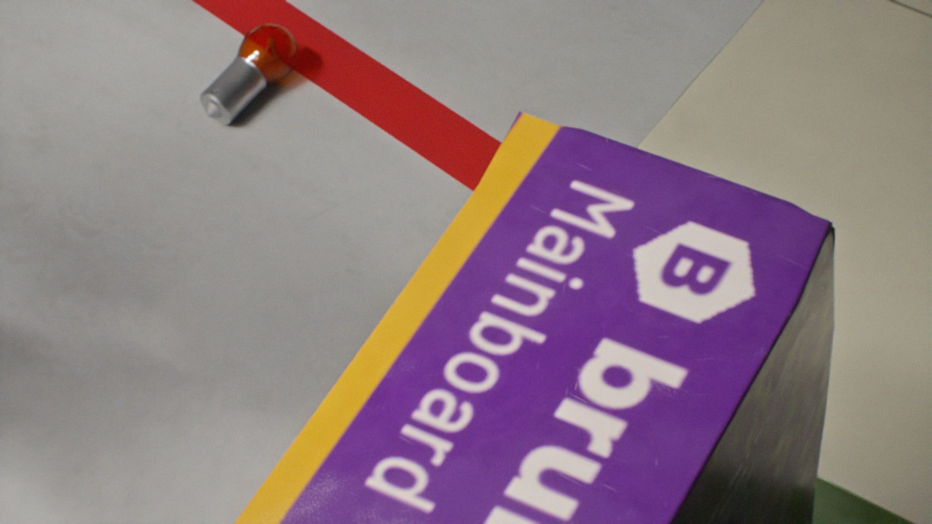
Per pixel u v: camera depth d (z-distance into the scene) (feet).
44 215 2.750
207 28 2.953
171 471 2.487
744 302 1.453
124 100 2.874
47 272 2.689
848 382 2.209
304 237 2.703
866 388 2.203
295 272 2.668
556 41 2.902
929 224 2.336
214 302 2.644
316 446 1.394
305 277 2.662
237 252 2.693
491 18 2.936
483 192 1.527
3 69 2.923
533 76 2.862
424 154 2.782
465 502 1.362
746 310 1.448
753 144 2.426
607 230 1.499
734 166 2.406
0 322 2.642
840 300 2.277
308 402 2.540
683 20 2.914
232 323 2.621
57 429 2.534
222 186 2.766
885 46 2.513
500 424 1.399
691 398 1.405
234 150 2.805
